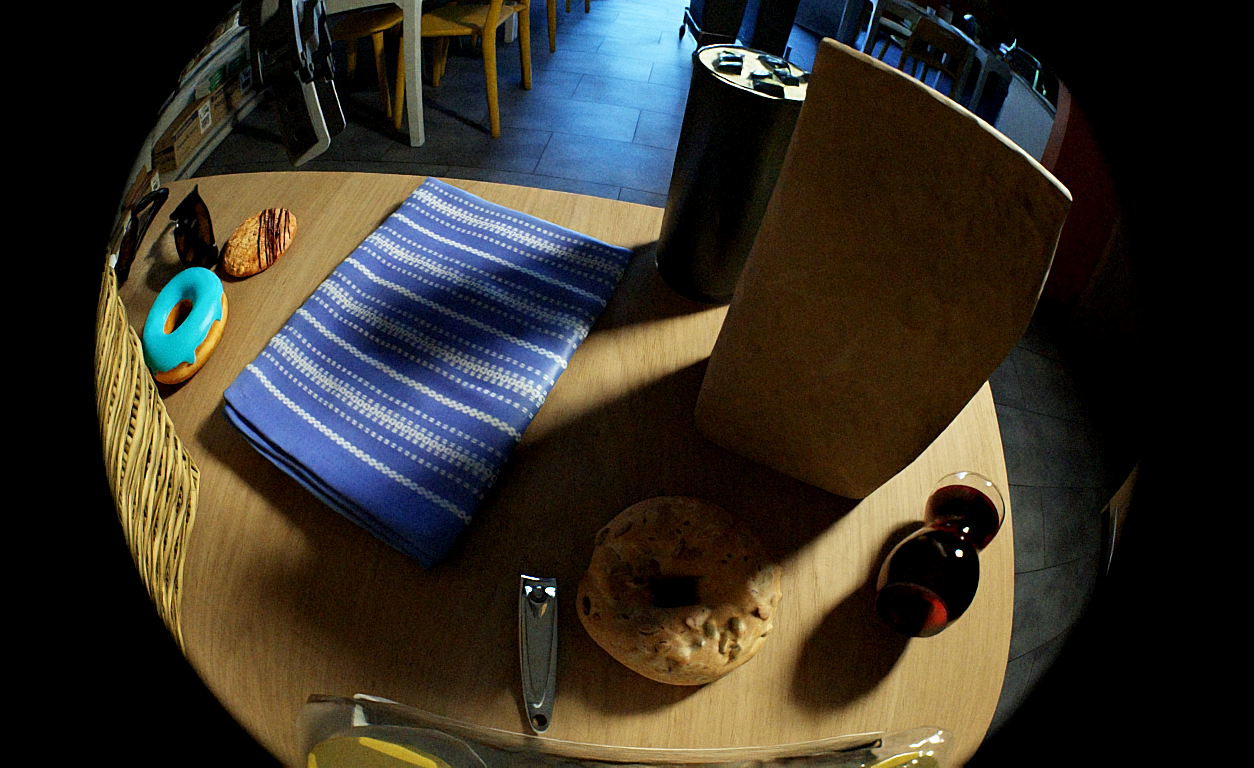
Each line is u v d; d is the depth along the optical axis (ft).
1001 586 0.832
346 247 1.167
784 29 7.767
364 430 0.869
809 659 0.756
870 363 0.674
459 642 0.723
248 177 1.322
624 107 7.090
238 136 6.350
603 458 0.942
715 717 0.691
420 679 0.673
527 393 0.947
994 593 0.823
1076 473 4.360
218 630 0.603
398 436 0.871
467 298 1.062
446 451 0.867
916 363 0.640
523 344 1.013
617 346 1.085
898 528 0.911
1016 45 5.756
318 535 0.779
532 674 0.688
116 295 0.436
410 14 4.544
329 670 0.641
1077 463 4.449
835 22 10.719
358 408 0.891
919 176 0.528
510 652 0.727
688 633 0.702
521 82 7.336
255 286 1.069
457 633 0.731
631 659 0.680
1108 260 4.595
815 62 0.535
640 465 0.942
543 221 1.212
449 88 7.119
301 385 0.891
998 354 0.575
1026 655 3.025
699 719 0.688
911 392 0.677
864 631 0.787
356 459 0.827
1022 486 4.213
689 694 0.714
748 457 0.955
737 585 0.741
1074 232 4.793
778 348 0.734
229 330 0.987
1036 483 4.244
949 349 0.599
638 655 0.676
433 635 0.722
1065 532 3.879
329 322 0.986
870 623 0.796
